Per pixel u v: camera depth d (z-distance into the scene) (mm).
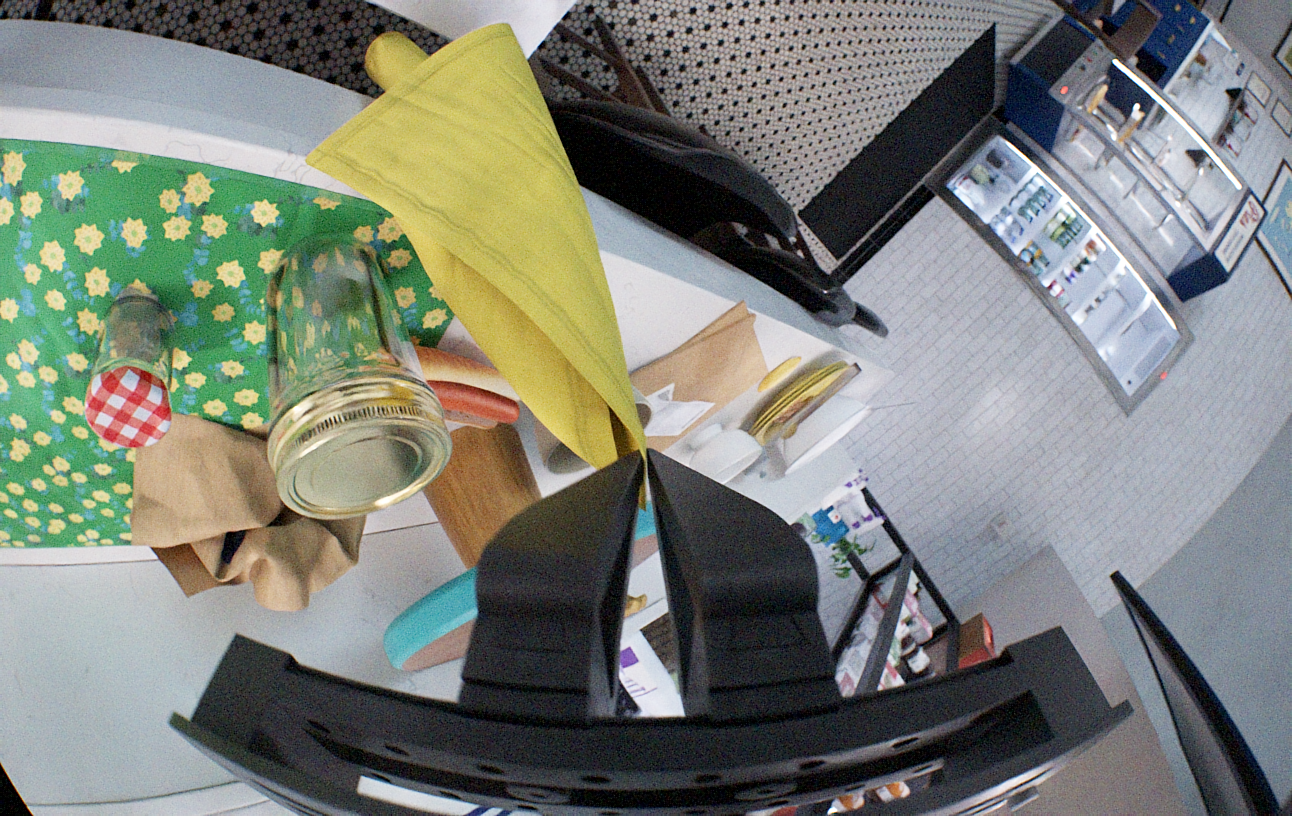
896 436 2839
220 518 183
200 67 112
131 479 159
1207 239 1233
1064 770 714
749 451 755
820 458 1667
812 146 1822
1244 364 1415
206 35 394
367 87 744
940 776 771
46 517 100
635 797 59
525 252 150
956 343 2636
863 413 1295
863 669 971
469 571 244
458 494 346
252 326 174
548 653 60
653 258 377
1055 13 1672
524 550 70
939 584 2611
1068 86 1623
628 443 152
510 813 302
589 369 141
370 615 359
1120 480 1981
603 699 74
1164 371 1813
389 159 142
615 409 137
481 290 147
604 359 147
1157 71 1395
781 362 741
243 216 134
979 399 2550
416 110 155
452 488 348
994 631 1884
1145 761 478
